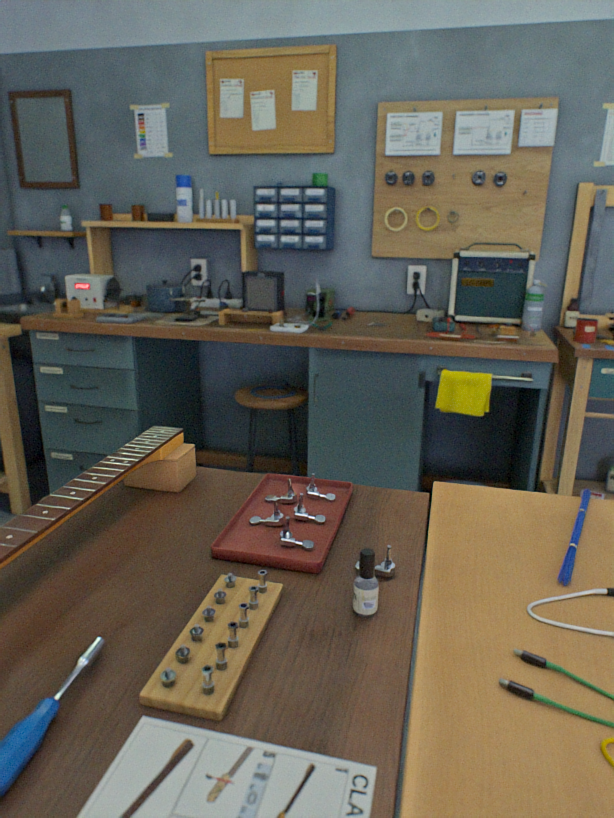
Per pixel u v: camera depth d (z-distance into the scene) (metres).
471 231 2.427
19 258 2.982
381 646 0.619
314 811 0.444
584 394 2.081
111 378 2.337
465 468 2.744
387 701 0.548
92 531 0.839
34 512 0.711
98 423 2.412
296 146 2.496
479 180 2.331
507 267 2.246
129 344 2.274
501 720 0.529
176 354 2.644
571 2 2.145
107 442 2.428
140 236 2.795
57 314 2.351
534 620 0.664
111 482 0.806
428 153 2.362
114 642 0.619
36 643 0.616
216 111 2.539
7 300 2.931
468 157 2.352
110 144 2.702
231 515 0.891
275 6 2.378
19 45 2.669
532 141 2.265
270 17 2.393
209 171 2.631
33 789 0.458
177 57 2.524
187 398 2.796
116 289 2.566
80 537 0.823
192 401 2.854
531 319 2.189
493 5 2.203
